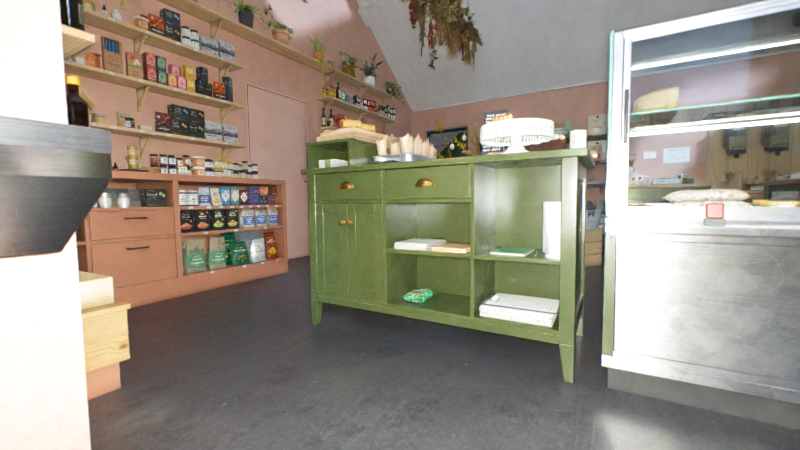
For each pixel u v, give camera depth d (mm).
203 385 1422
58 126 666
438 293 2016
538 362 1587
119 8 2910
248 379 1466
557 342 1425
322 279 2056
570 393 1331
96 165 718
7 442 844
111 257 2402
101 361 1340
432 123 6971
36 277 880
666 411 1211
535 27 5112
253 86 4023
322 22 4931
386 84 6161
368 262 1890
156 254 2640
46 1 884
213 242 3095
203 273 2948
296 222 4608
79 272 1545
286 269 3705
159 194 2699
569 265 1384
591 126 5206
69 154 682
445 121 6830
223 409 1255
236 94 3831
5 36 826
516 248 1687
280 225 3639
